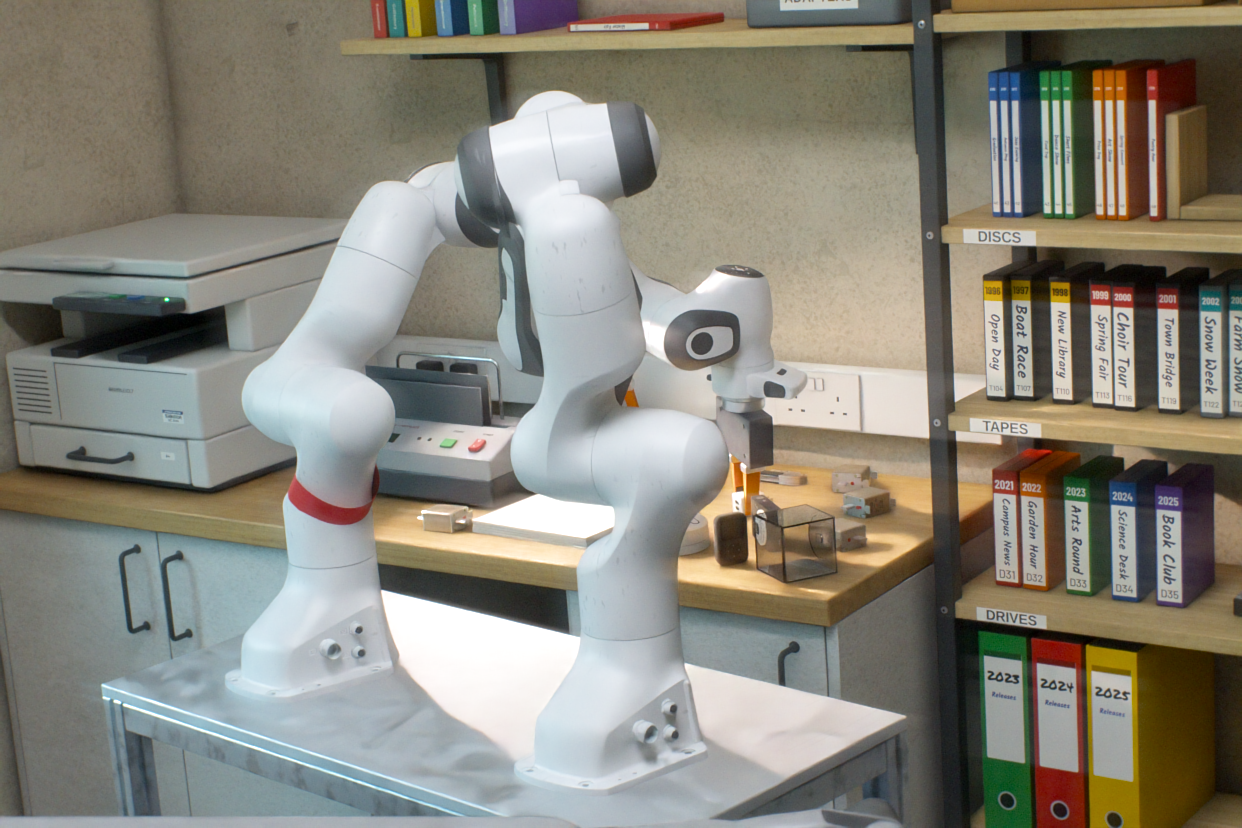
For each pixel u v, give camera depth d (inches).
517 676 110.48
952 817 123.71
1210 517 119.35
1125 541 118.01
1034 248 125.60
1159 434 111.87
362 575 111.93
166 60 160.72
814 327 135.88
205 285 138.88
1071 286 116.78
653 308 123.28
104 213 157.09
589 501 97.58
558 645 114.51
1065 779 119.86
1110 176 113.43
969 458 132.07
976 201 127.99
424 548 126.98
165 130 161.23
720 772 96.98
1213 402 113.36
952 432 118.84
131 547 141.93
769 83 133.71
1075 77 113.73
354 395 107.25
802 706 103.86
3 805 153.64
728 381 124.27
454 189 111.91
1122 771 117.85
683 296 122.87
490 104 144.73
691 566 119.55
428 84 148.02
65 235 154.35
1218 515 124.24
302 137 155.23
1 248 149.90
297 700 109.30
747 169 135.93
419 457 134.87
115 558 143.02
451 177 112.59
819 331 135.75
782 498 131.08
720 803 93.77
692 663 119.28
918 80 114.54
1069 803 120.06
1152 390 117.35
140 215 159.88
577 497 97.58
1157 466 119.63
